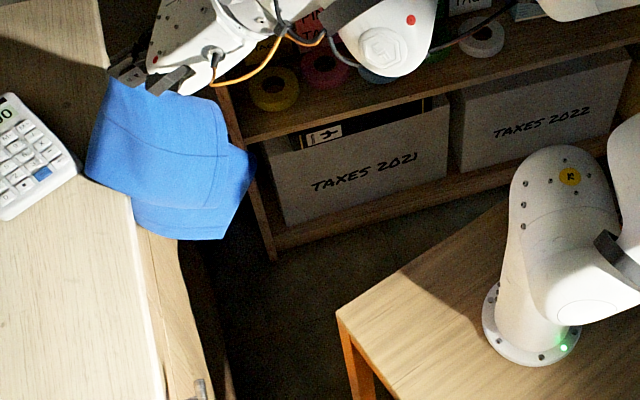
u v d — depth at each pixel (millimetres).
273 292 1736
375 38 636
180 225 940
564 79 1665
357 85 1509
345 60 668
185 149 843
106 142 831
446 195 1860
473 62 1550
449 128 1814
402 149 1666
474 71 1536
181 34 679
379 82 1509
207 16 665
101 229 831
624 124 715
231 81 653
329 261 1784
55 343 757
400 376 948
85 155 885
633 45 1778
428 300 1007
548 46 1579
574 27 1612
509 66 1546
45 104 927
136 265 808
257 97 1456
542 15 1623
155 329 892
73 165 862
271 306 1717
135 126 808
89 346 756
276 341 1671
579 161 751
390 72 661
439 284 1020
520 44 1581
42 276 798
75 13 1014
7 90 938
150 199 861
